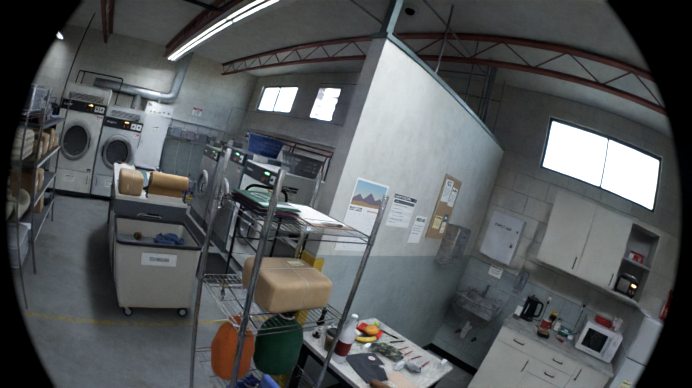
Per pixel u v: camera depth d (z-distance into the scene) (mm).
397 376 1484
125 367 1508
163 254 2129
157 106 5028
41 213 2131
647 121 1661
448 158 2188
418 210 2114
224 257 4163
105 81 4274
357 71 4603
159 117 5139
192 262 2342
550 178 2619
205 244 1236
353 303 1951
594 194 2255
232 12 2487
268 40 4047
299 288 1213
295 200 3755
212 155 4952
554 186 2584
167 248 2136
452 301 2872
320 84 5254
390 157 1732
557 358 1859
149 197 2550
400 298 2368
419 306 2684
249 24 3471
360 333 1792
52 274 1842
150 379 1545
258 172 3770
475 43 2373
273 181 3508
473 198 2745
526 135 2826
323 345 1610
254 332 2695
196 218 5186
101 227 3305
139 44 4633
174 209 2703
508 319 2337
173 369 1764
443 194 2270
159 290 2185
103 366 1379
